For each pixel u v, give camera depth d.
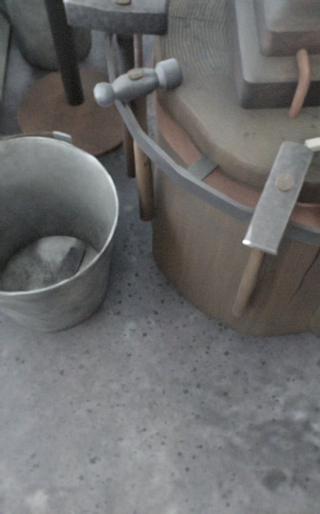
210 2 0.740
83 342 0.973
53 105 1.211
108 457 0.878
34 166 0.915
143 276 1.040
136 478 0.864
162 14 0.679
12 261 1.042
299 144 0.574
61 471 0.869
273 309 0.877
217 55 0.692
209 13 0.728
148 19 0.685
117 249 1.071
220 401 0.922
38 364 0.953
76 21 0.707
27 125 1.211
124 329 0.986
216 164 0.637
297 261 0.739
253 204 0.648
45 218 1.025
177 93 0.660
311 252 0.717
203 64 0.684
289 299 0.844
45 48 1.260
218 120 0.638
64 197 0.973
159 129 0.733
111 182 0.827
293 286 0.805
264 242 0.529
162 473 0.867
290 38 0.598
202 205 0.736
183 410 0.914
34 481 0.862
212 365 0.953
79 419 0.907
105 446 0.886
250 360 0.958
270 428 0.902
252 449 0.886
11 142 0.870
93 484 0.860
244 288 0.758
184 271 0.942
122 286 1.029
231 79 0.671
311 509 0.847
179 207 0.816
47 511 0.842
